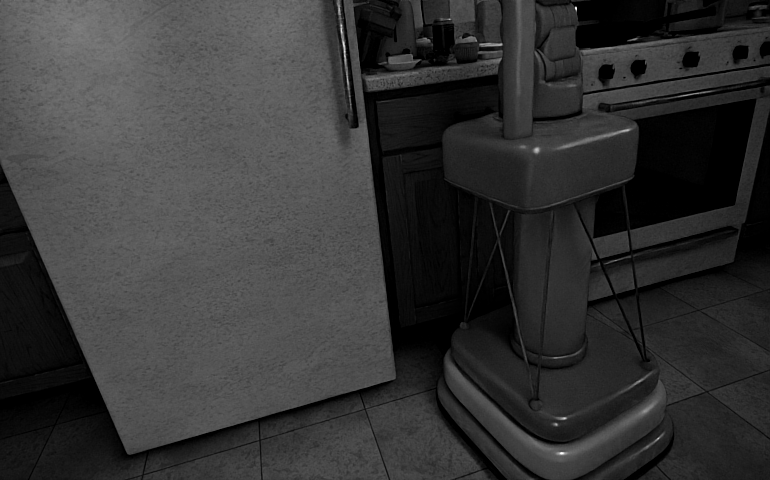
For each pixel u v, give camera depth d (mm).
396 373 1502
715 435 1176
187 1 923
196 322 1165
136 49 927
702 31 1525
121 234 1041
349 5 1009
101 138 964
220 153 1041
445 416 1276
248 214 1107
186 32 941
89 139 958
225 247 1119
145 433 1234
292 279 1199
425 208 1402
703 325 1571
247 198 1093
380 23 1264
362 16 1257
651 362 1059
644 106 1427
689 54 1394
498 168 852
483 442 1126
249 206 1101
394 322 1539
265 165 1078
